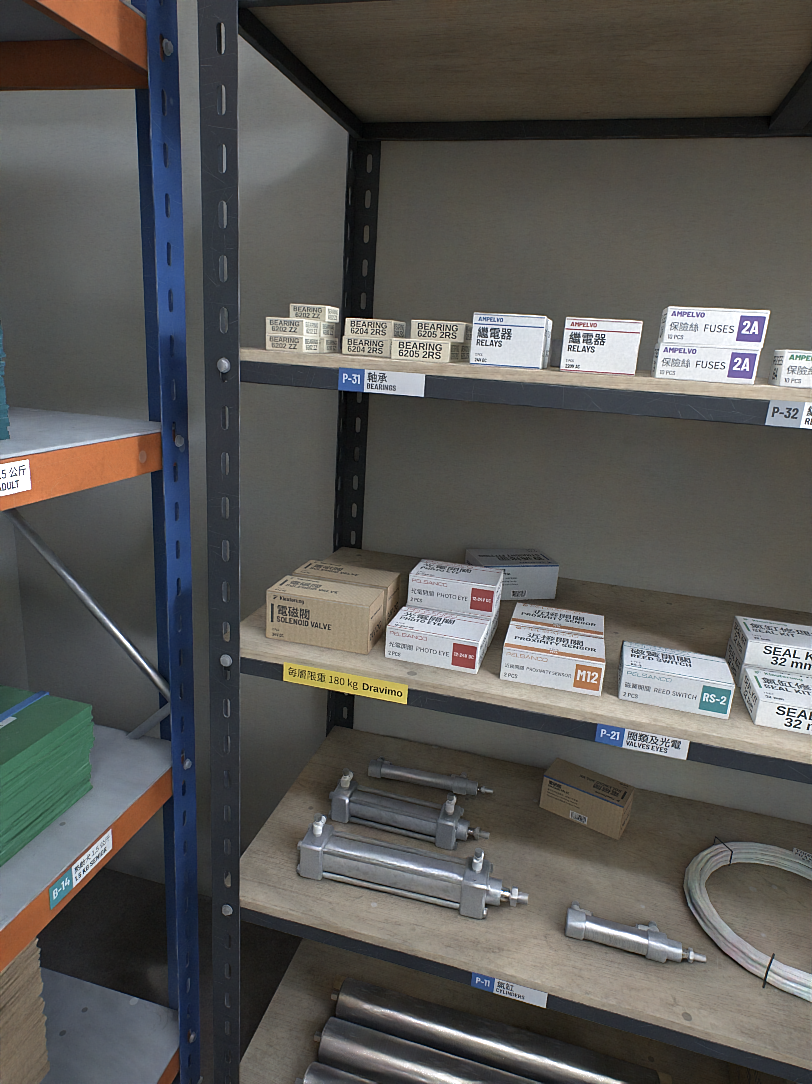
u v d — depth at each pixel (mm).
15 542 1449
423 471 1181
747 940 905
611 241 1020
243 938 1454
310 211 1123
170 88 763
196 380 1250
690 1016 796
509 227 1051
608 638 913
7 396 1364
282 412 1222
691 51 736
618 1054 1143
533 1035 1103
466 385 673
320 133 1089
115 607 1424
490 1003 1214
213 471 765
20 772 766
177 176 793
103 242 1231
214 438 754
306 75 844
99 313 1267
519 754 1266
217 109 668
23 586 1473
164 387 820
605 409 645
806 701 712
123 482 1344
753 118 915
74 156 1205
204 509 1312
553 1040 1099
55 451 671
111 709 1494
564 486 1125
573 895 958
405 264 1104
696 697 729
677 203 987
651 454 1078
